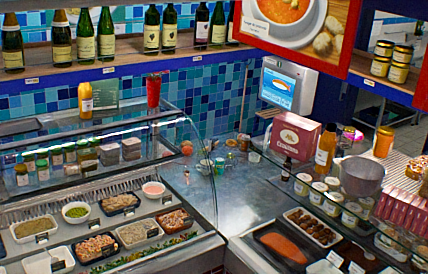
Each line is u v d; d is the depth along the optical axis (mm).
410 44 6319
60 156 2271
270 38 1744
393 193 1536
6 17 1582
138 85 4153
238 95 4977
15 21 1600
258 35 1803
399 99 1770
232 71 4781
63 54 1734
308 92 2474
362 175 1789
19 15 3278
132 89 4132
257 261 2137
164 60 1982
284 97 2566
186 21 4186
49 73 1695
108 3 276
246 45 2304
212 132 4965
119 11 3747
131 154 2376
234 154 3019
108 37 1827
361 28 4089
